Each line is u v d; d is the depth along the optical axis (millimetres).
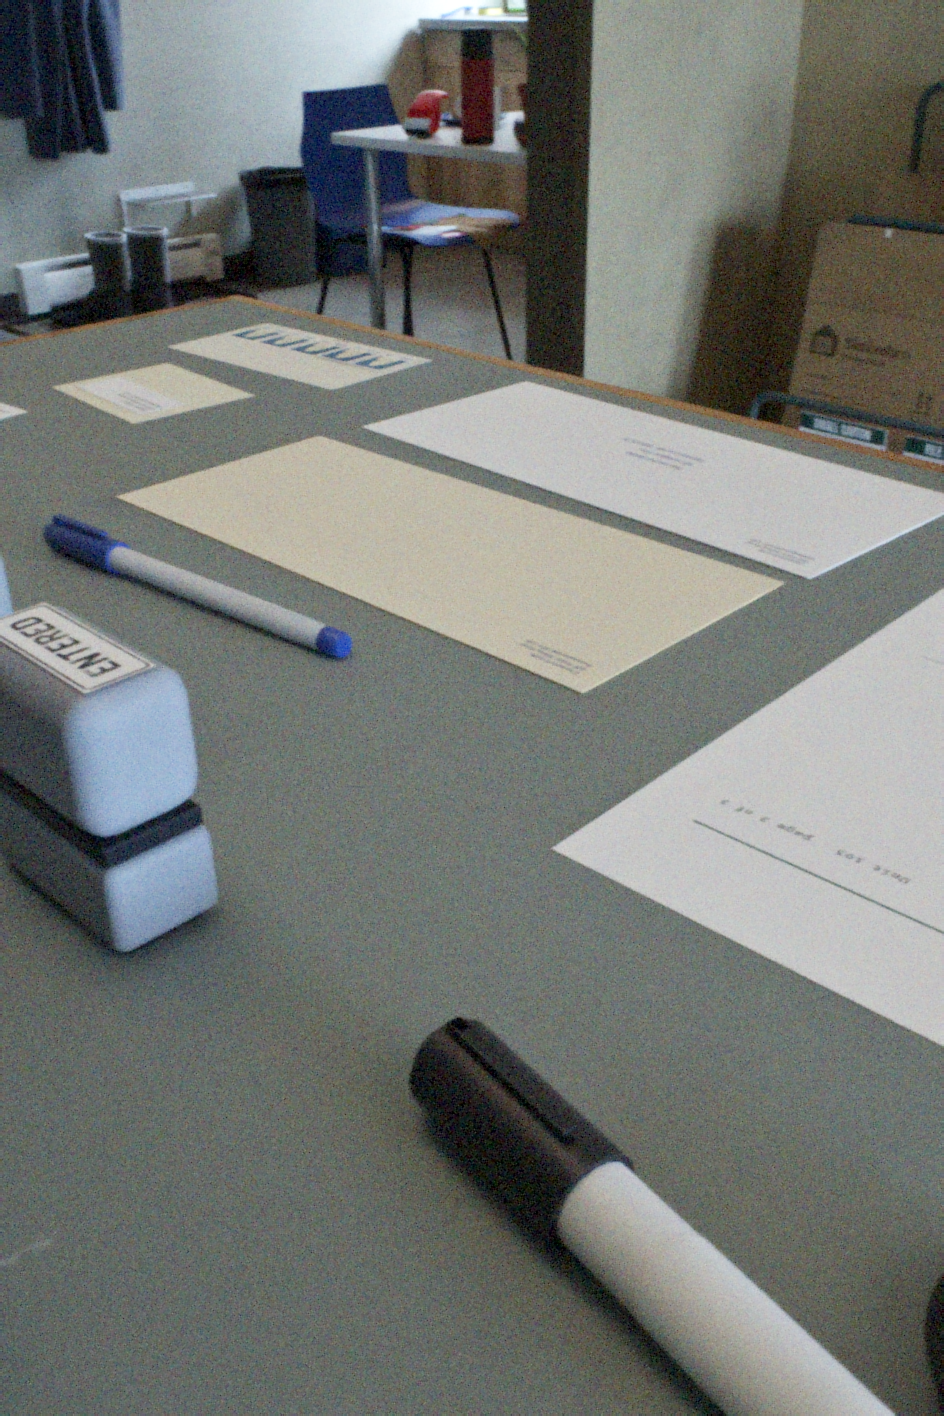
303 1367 200
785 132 3193
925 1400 194
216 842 320
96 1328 206
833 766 346
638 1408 193
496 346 4412
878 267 2733
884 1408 178
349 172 3880
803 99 3156
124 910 274
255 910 297
